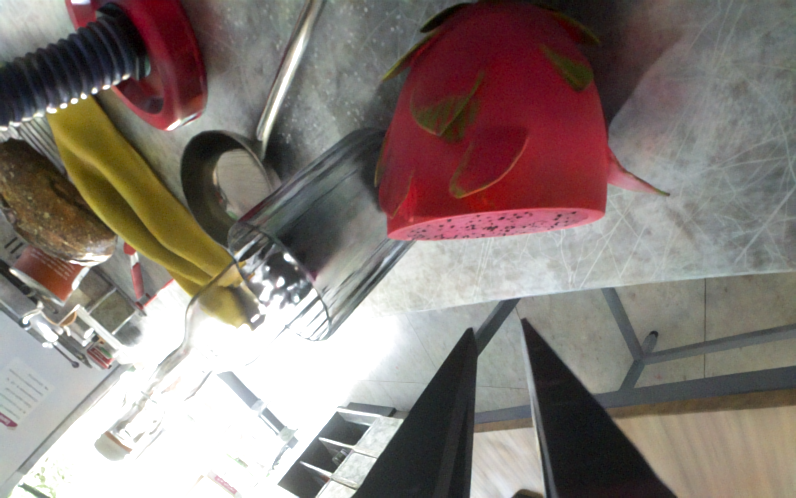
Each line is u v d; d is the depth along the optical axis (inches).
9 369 79.35
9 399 80.57
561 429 3.20
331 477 92.32
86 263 20.13
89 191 14.36
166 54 7.63
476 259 8.88
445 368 4.03
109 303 30.97
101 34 7.33
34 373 82.73
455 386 3.84
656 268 6.70
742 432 10.30
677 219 5.88
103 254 19.70
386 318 72.96
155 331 35.53
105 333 32.90
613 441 2.99
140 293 25.69
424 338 71.12
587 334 49.68
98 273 29.89
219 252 15.39
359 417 108.10
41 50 6.78
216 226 10.96
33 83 6.83
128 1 6.73
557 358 3.64
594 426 3.12
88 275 29.48
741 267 5.85
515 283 8.79
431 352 73.36
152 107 9.42
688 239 6.01
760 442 10.18
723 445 11.04
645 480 2.70
